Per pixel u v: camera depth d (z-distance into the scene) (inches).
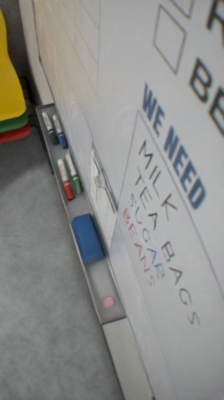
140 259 18.91
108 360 57.82
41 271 68.90
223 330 9.58
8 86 65.32
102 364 57.44
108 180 22.76
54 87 38.16
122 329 34.97
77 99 26.25
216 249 9.49
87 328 61.78
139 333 23.81
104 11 14.16
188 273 12.08
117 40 13.73
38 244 72.26
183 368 14.36
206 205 9.68
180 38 8.57
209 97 8.07
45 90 53.82
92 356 58.49
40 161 83.89
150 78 11.56
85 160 29.91
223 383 9.79
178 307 13.88
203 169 9.40
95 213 31.74
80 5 17.74
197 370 12.42
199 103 8.68
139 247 18.68
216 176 8.71
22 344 60.41
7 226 74.87
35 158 84.45
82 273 68.25
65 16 22.38
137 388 33.51
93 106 21.62
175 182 11.73
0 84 65.99
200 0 6.98
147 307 19.71
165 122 11.34
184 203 11.26
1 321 63.16
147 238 16.73
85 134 26.80
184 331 13.53
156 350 19.42
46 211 76.49
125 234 21.44
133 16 11.27
